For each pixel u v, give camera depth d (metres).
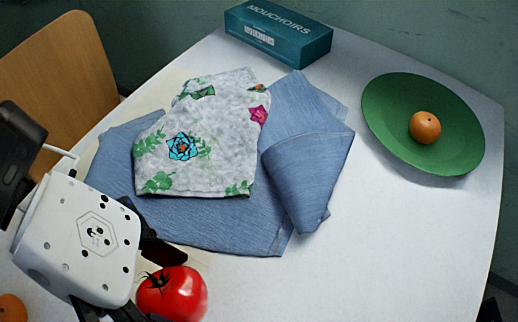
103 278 0.223
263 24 0.649
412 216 0.451
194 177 0.479
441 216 0.449
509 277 0.976
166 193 0.461
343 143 0.482
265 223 0.445
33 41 0.648
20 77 0.651
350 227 0.443
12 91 0.645
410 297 0.378
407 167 0.505
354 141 0.536
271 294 0.389
